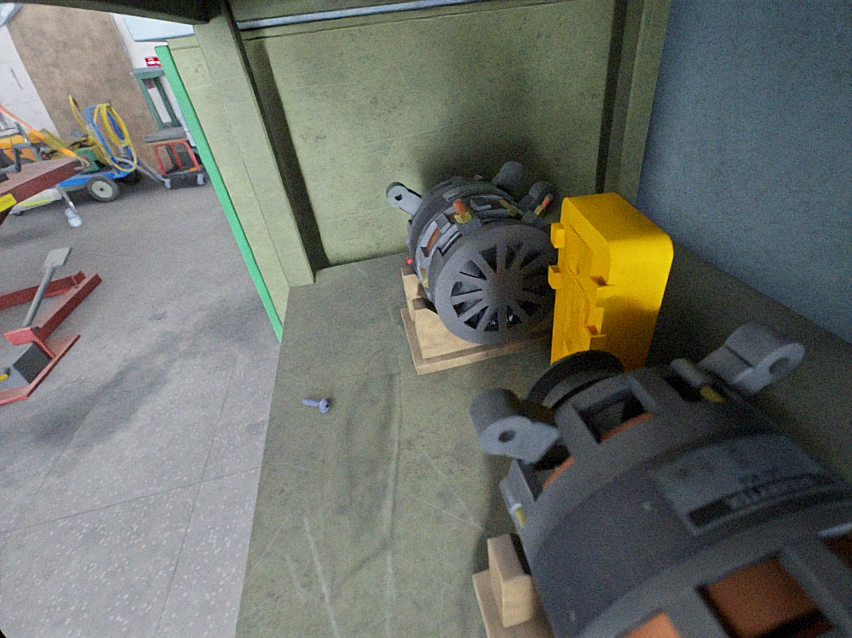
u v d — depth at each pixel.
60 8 2.923
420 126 0.611
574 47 0.599
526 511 0.174
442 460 0.334
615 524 0.134
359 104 0.576
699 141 0.539
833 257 0.411
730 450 0.135
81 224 2.615
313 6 0.445
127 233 2.369
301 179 0.613
